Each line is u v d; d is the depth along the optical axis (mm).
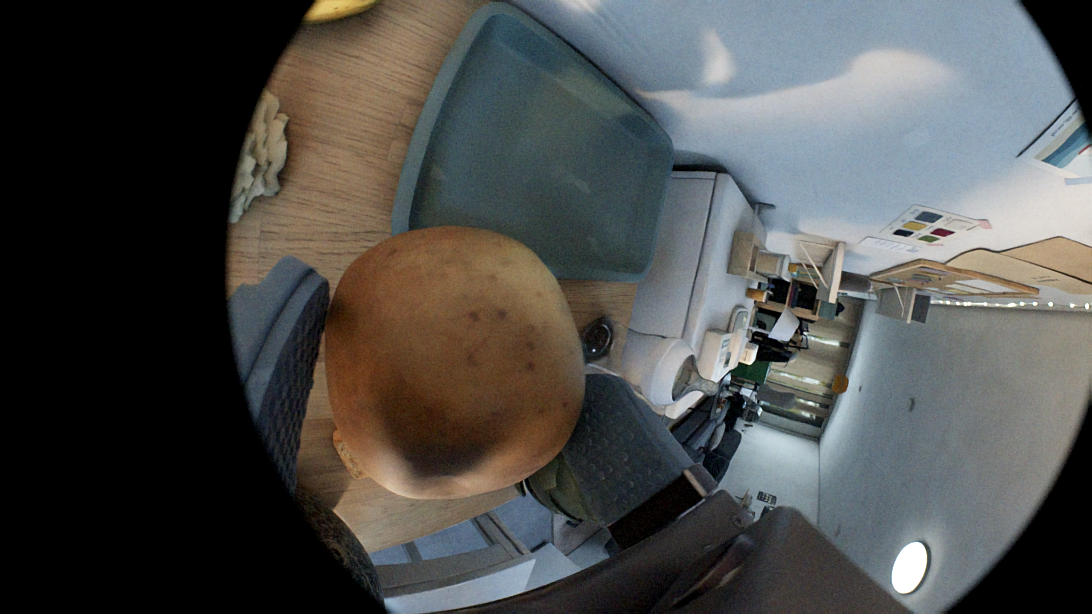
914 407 1516
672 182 408
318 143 55
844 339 4535
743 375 3889
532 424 50
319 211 65
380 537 68
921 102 127
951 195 220
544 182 199
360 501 67
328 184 67
